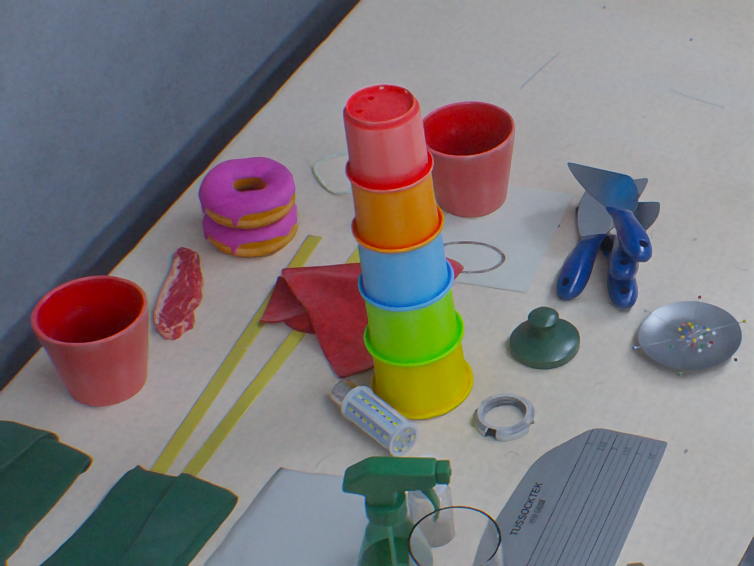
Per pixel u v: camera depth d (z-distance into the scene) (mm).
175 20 2770
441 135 2190
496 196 2171
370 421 1892
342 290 2049
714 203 2206
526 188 2223
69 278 2659
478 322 2047
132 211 2773
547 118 2332
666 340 1999
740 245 2148
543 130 2313
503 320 2050
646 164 2262
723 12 2514
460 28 2481
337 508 1841
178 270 2094
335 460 1890
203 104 2894
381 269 1826
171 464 1885
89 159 2642
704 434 1921
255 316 2051
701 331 2019
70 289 1946
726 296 2082
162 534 1788
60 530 1818
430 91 2373
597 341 2025
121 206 2743
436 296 1862
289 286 2054
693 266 2120
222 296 2077
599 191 2122
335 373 1985
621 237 2040
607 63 2423
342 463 1887
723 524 1830
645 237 2035
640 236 2032
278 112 2337
